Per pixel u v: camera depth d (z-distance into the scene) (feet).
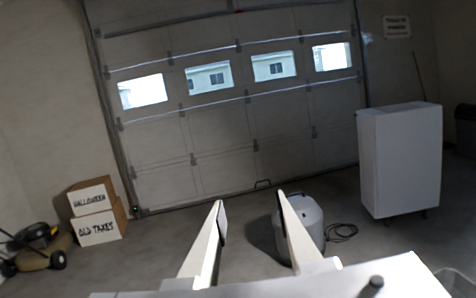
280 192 0.684
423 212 6.312
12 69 7.924
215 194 9.988
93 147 9.025
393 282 0.279
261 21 8.889
